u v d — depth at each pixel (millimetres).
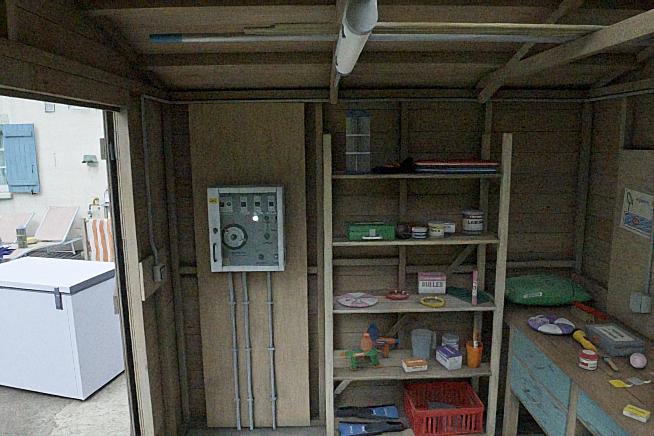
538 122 2619
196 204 2594
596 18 1830
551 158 2653
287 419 2813
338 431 2589
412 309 2383
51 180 7493
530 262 2701
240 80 2428
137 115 2192
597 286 2455
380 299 2530
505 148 2259
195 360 2811
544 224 2714
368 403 2876
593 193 2591
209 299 2683
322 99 2517
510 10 1671
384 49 2106
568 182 2677
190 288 2738
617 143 2364
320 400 2815
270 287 2649
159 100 2322
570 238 2731
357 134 2302
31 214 7328
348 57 1207
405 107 2547
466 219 2498
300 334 2726
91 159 7296
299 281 2675
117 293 2086
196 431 2799
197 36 1541
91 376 3167
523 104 2602
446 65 2139
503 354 2841
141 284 2084
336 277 2742
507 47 2089
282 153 2558
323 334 2748
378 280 2750
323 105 2584
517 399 2399
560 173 2668
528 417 2862
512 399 2399
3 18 1167
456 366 2497
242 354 2740
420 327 2802
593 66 2144
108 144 1984
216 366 2750
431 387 2782
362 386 2857
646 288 2047
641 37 1221
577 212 2684
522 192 2682
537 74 2386
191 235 2687
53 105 7278
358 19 908
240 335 2721
